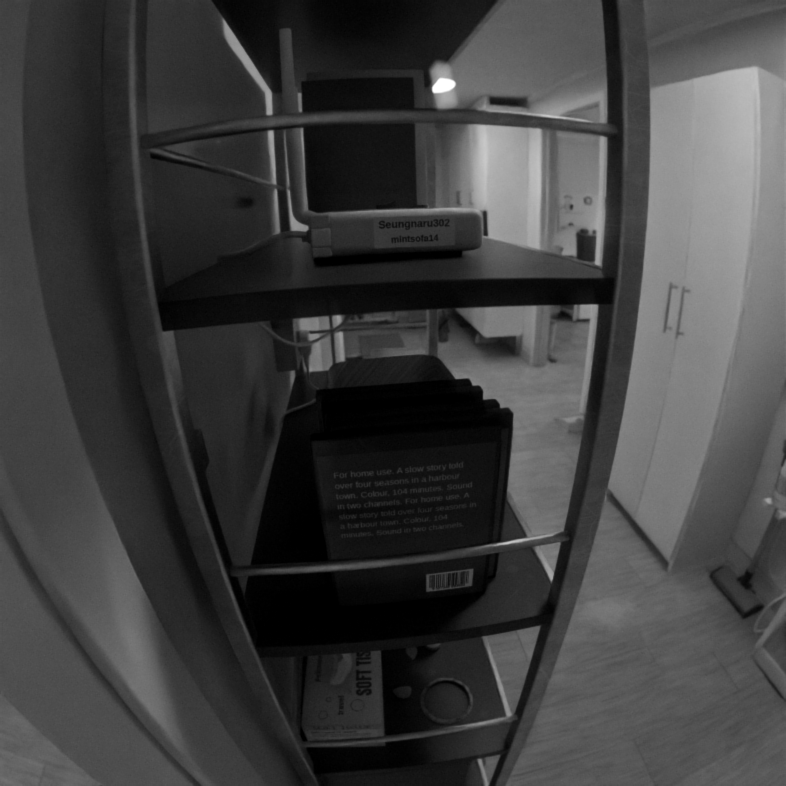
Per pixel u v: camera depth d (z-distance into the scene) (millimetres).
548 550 1803
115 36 153
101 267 208
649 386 1698
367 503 322
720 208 1168
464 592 372
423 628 345
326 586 391
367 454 305
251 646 321
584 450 293
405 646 343
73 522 153
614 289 241
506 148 3358
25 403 131
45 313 145
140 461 245
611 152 219
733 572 1454
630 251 230
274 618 355
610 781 878
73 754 193
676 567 1589
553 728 1073
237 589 306
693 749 896
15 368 126
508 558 417
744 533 1513
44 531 133
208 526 269
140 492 240
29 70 119
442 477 319
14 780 699
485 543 350
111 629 165
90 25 155
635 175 213
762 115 911
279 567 299
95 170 193
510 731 464
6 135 107
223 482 411
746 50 1097
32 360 136
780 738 805
